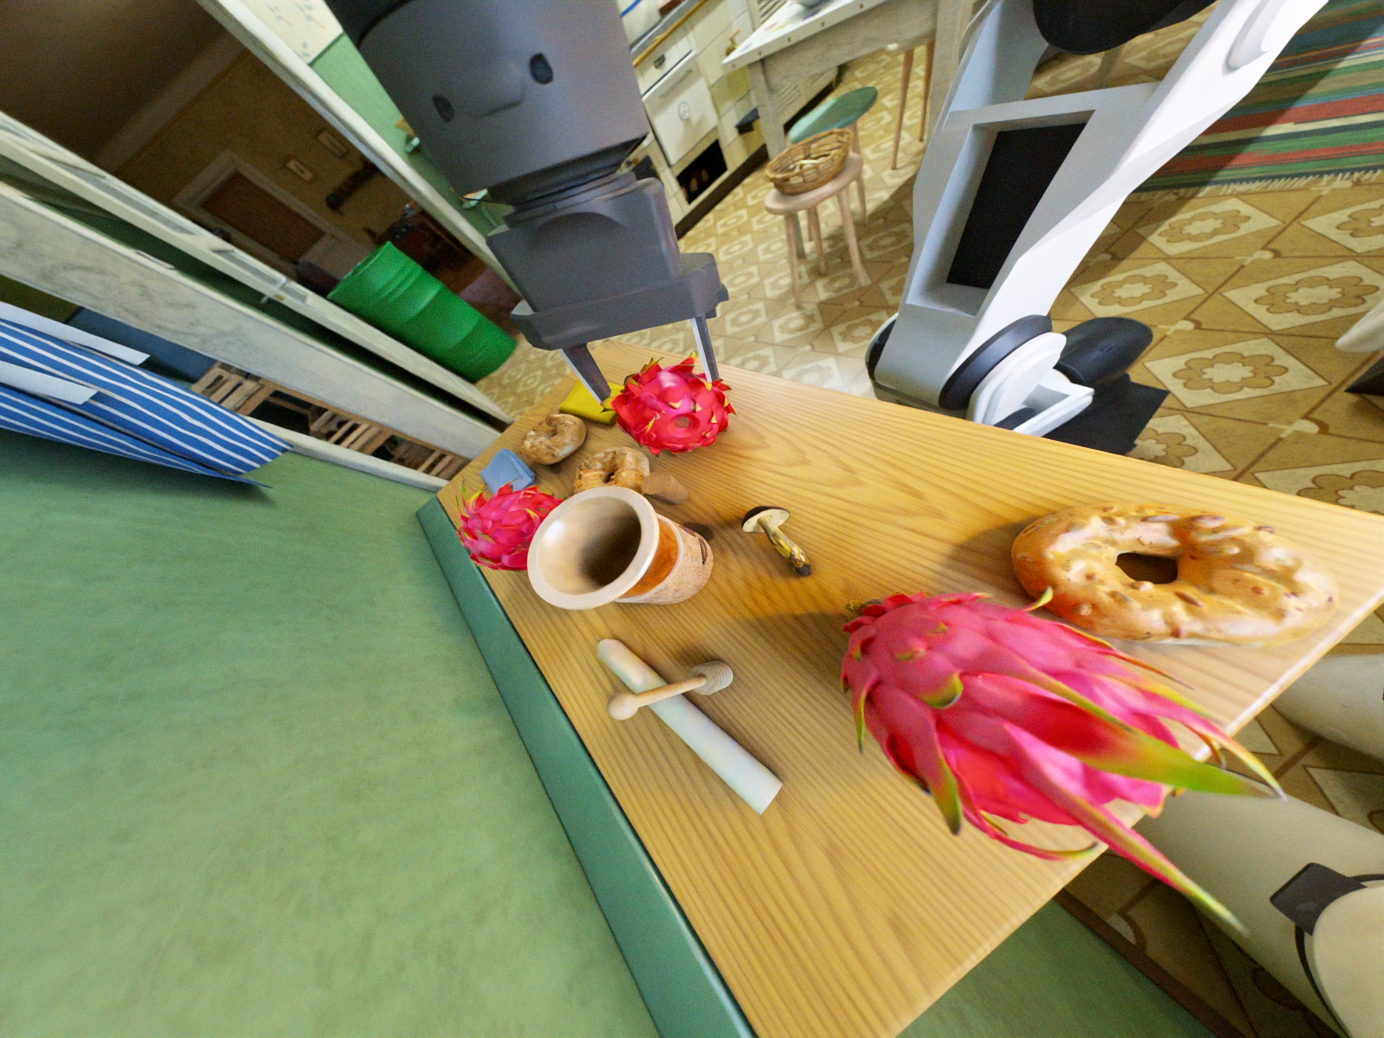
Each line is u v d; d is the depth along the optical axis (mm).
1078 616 153
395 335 2343
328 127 4802
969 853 148
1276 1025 457
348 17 100
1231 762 560
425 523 482
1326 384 711
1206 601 137
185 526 273
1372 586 137
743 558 255
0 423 244
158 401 295
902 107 1475
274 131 4594
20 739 140
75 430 260
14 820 123
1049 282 341
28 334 257
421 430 1607
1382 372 642
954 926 141
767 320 1565
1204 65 191
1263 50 190
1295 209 878
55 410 247
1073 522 164
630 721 236
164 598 217
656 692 158
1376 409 666
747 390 334
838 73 2489
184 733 167
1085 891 563
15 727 142
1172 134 221
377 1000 131
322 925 139
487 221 2167
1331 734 494
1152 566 165
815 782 180
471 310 2448
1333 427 679
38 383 241
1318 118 950
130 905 121
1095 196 250
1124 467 186
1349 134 900
